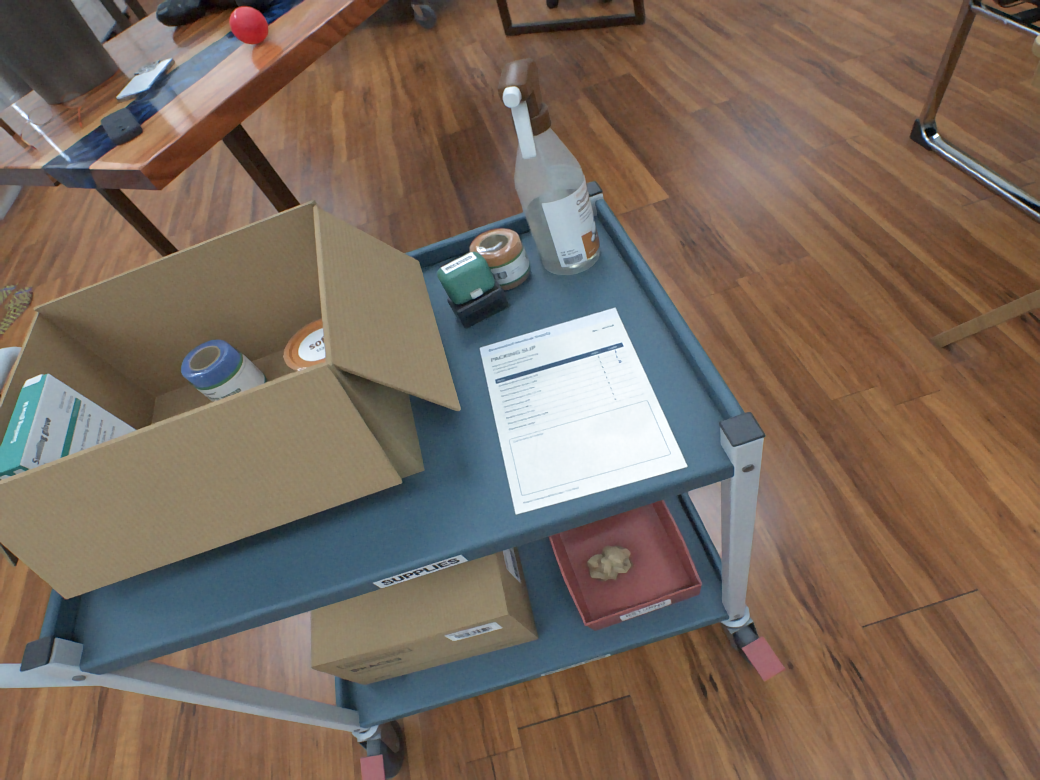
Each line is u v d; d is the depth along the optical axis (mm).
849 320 1315
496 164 2070
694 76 2121
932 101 1519
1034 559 942
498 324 625
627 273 625
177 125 947
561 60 2457
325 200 2209
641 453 490
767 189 1649
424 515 505
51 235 2648
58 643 485
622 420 514
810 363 1272
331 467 442
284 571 504
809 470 1128
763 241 1529
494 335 616
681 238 1610
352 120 2590
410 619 807
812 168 1658
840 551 1025
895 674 895
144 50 1302
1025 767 790
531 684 1016
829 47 2029
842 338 1290
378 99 2662
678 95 2066
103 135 1011
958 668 880
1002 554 958
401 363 471
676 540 873
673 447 486
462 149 2193
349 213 2109
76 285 2294
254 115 2917
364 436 434
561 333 594
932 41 1906
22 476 411
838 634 948
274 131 2730
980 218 1402
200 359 593
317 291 624
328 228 535
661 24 2446
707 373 495
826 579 1003
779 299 1399
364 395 453
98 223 2597
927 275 1338
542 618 917
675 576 905
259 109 2950
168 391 678
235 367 583
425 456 543
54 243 2587
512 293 649
